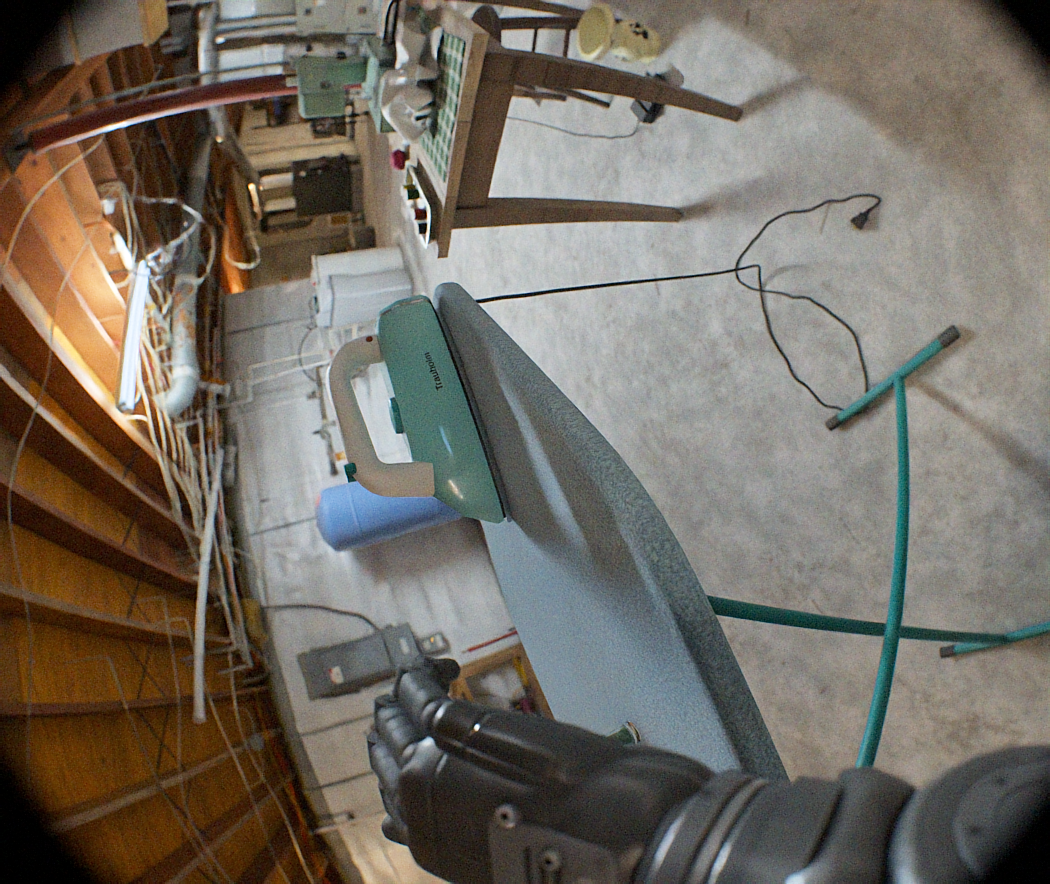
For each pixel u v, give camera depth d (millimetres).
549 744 112
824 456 977
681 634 227
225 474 3789
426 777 115
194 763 1705
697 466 1418
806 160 803
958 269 587
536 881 90
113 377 2124
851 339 845
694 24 896
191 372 2872
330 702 3281
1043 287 447
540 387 337
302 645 3452
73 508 1574
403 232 4614
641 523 253
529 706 3485
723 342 1198
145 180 2646
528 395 337
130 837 983
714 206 1085
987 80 396
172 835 1257
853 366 856
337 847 2646
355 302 4534
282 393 4561
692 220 1170
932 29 432
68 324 1650
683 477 1495
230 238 6093
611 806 93
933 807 51
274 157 6810
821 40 639
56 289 1455
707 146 1033
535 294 630
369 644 3532
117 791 1048
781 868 57
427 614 3910
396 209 4734
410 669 162
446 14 596
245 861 1711
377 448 4570
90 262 1765
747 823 73
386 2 934
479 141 777
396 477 415
